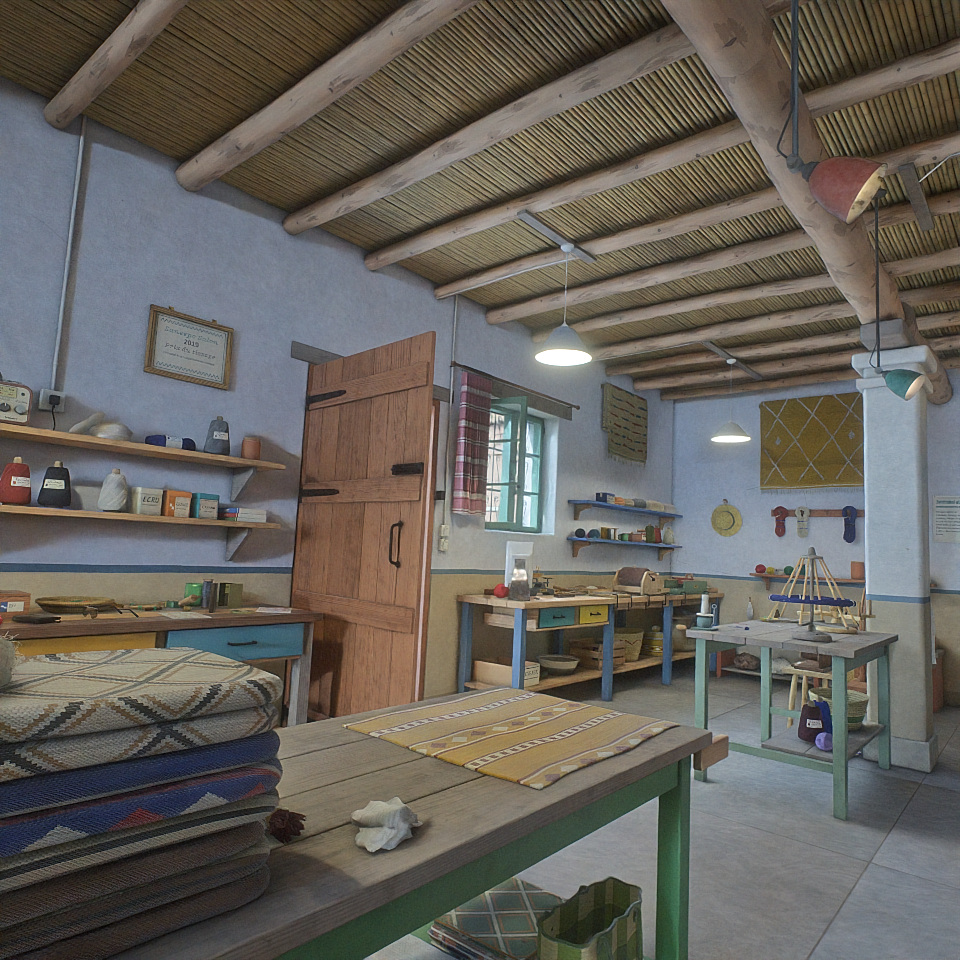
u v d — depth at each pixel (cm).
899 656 383.7
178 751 65.7
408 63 250.7
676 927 144.7
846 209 134.3
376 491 317.5
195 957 61.8
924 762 369.5
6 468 254.8
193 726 65.7
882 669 377.7
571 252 384.0
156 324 312.2
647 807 297.7
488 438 478.8
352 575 326.4
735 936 198.9
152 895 63.1
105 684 68.7
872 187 139.3
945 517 570.9
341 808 97.9
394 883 79.1
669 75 250.6
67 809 58.2
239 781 68.2
